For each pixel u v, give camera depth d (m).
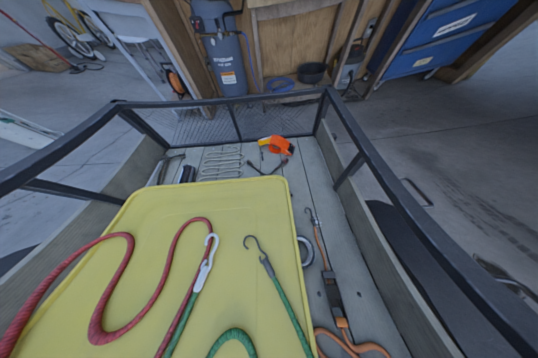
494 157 1.243
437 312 0.377
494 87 1.694
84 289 0.249
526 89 1.619
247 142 0.960
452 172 1.192
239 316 0.208
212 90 2.107
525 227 0.981
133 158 0.740
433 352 0.366
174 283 0.237
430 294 0.385
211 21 1.292
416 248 0.443
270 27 1.654
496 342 0.363
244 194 0.318
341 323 0.435
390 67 1.711
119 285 0.245
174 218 0.298
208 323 0.209
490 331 0.367
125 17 1.252
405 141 1.411
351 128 0.503
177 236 0.269
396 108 1.706
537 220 1.001
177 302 0.224
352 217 0.562
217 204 0.307
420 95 1.786
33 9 2.946
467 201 1.065
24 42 2.749
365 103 1.826
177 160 0.896
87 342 0.219
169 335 0.202
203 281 0.225
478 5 1.489
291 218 0.273
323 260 0.529
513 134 1.349
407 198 0.346
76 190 0.559
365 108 1.769
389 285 0.431
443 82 1.864
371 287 0.490
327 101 0.711
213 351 0.190
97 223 0.603
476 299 0.267
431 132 1.445
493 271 0.870
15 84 2.440
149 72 2.855
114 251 0.274
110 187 0.644
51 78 2.599
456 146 1.328
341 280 0.501
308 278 0.508
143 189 0.340
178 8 1.546
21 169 0.486
